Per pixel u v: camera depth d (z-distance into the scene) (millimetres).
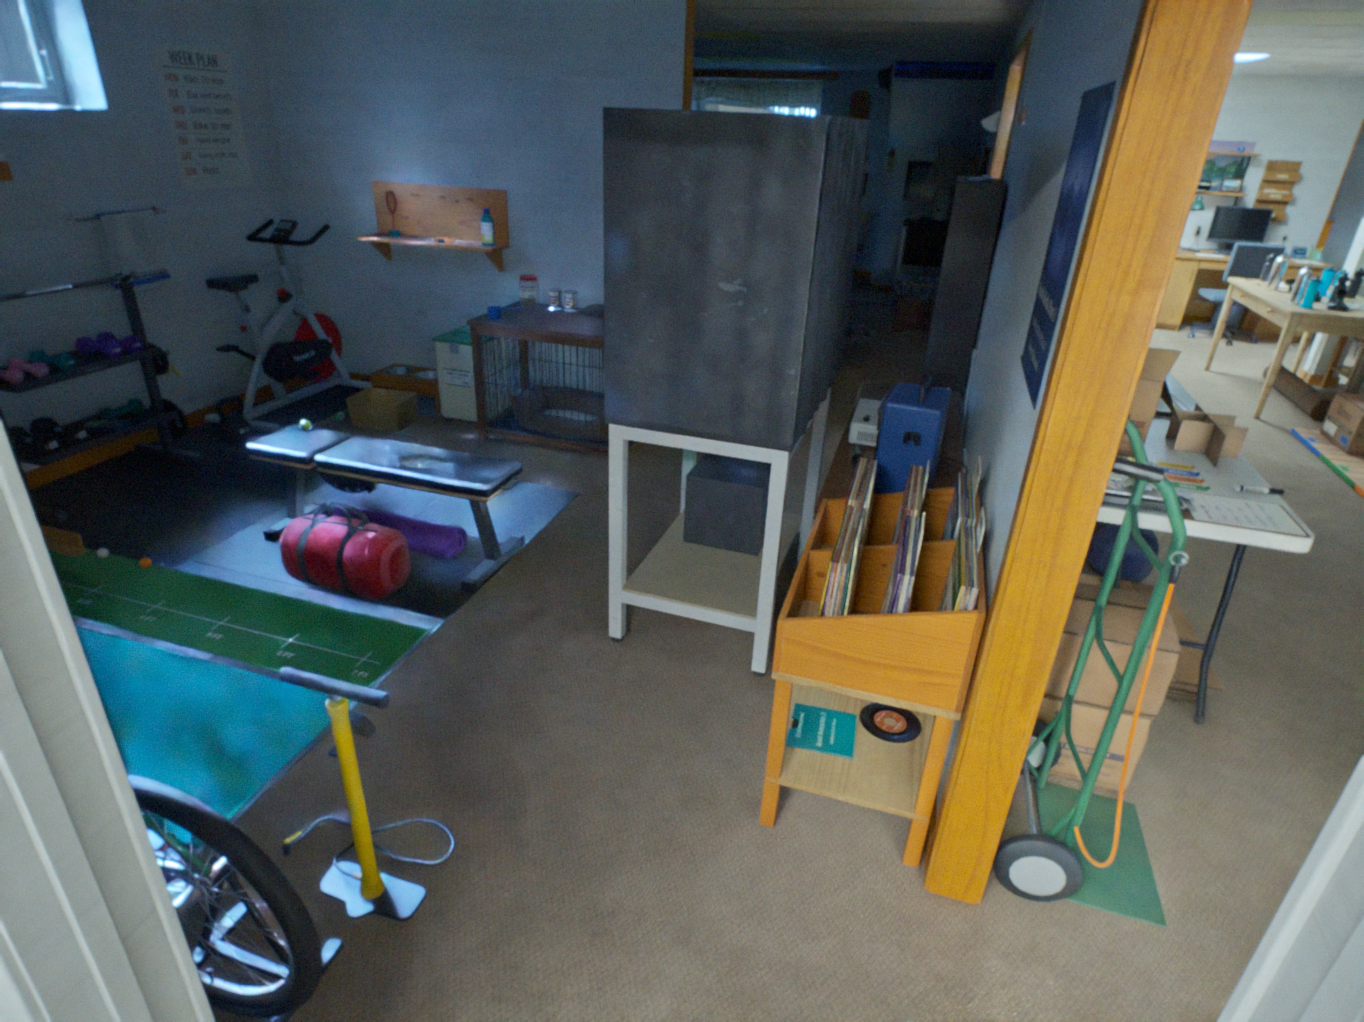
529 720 2486
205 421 4688
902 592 1753
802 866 2034
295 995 1479
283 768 2260
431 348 5138
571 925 1861
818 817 2181
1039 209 2162
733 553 3021
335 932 1822
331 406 5016
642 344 2347
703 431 2388
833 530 2486
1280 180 7707
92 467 4048
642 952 1807
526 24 4144
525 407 4568
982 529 1837
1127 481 2365
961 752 1788
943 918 1915
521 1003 1693
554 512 3789
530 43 4177
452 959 1775
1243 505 2360
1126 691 1716
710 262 2175
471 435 4668
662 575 2855
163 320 4336
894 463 2527
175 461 4155
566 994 1714
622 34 4022
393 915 1852
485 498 3015
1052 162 2058
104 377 4074
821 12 4668
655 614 3048
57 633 696
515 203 4562
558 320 4360
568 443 4426
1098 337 1355
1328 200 7715
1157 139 1218
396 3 4306
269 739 2354
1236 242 7910
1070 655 2185
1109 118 1374
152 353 3846
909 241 8548
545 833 2097
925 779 1921
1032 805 2109
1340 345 6149
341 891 1902
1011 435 1925
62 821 719
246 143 4653
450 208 4678
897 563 1849
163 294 4310
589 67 4136
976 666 1733
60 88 3869
